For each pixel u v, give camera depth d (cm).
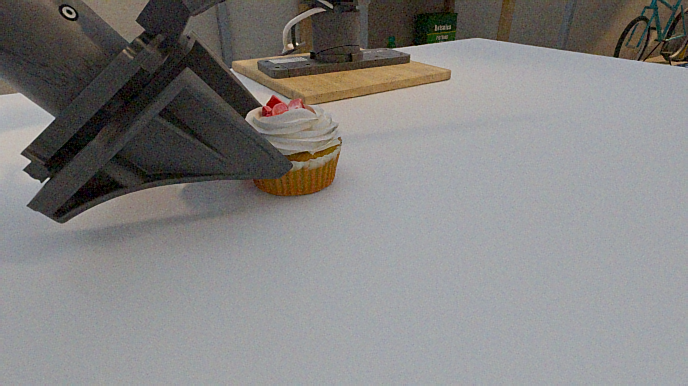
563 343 16.2
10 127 38.3
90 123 22.7
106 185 22.2
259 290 18.9
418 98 46.4
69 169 19.9
